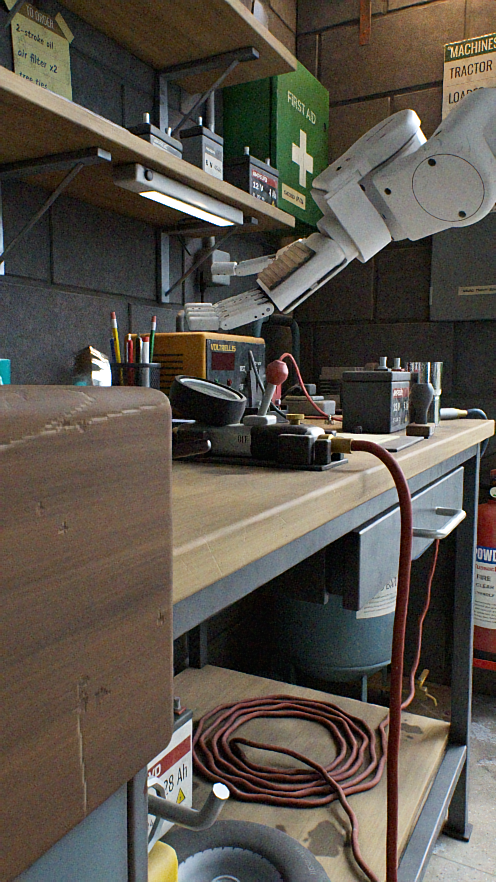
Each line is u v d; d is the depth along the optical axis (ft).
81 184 3.514
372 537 2.183
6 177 3.264
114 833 0.375
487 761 5.000
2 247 3.347
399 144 2.046
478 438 3.540
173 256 4.726
